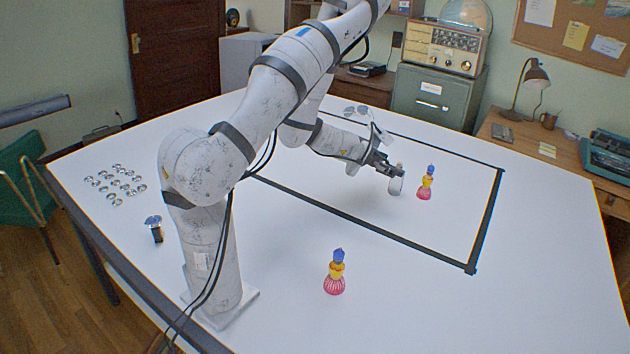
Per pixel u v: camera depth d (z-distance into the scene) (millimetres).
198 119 1345
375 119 1453
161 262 671
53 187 865
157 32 2510
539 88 1521
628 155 1251
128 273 635
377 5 525
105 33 2248
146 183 922
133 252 685
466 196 970
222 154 413
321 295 637
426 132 1372
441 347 539
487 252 760
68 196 836
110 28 2267
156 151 1091
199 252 483
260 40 2715
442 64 1455
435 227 837
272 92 447
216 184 420
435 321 589
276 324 572
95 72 2307
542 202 964
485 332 563
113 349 1181
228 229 476
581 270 697
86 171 952
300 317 589
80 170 955
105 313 1329
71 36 2014
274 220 825
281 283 656
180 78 2884
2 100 1753
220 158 412
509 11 1652
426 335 562
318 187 964
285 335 553
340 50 517
